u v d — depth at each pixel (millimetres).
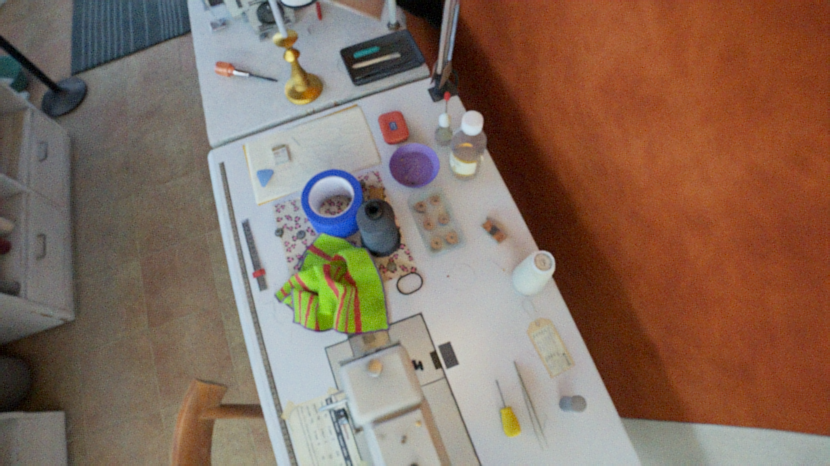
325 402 696
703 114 484
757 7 376
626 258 755
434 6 1231
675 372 706
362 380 491
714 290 559
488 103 1146
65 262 1573
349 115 920
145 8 2216
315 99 940
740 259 498
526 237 800
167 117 1902
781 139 398
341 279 765
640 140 614
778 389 496
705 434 669
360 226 700
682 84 499
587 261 907
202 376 1446
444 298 760
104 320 1532
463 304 755
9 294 1286
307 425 682
